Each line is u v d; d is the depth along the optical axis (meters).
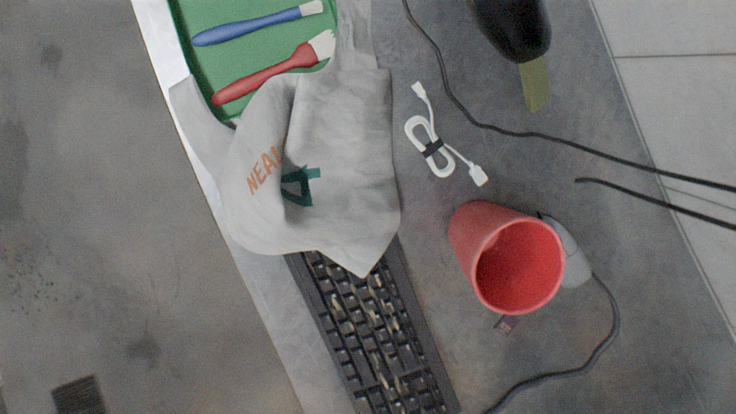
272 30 0.406
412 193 0.403
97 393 1.154
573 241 0.376
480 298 0.304
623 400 0.394
